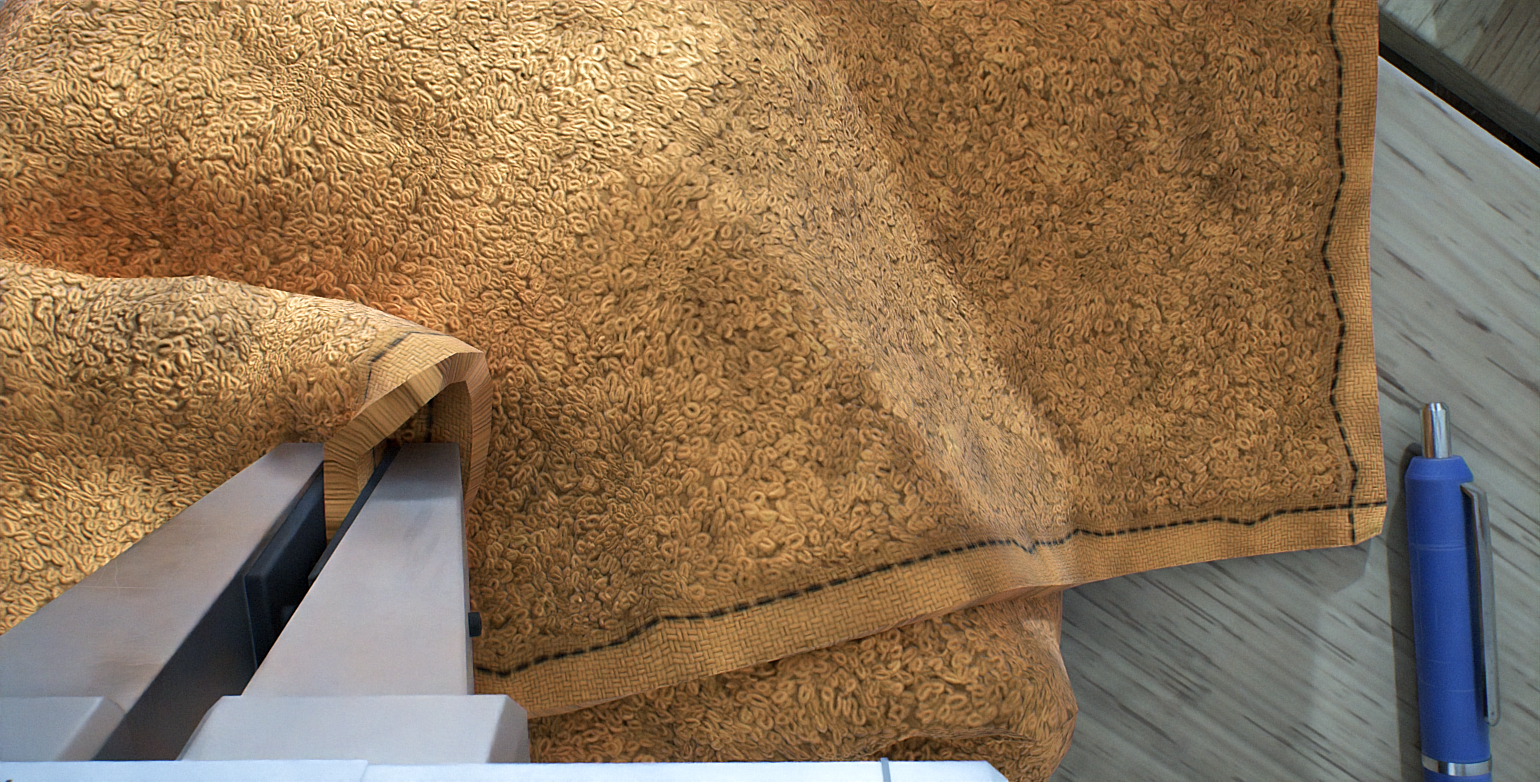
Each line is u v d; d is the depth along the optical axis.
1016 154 0.199
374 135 0.165
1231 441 0.215
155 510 0.160
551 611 0.164
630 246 0.161
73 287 0.154
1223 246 0.212
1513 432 0.222
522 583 0.166
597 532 0.162
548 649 0.164
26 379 0.151
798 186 0.173
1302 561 0.221
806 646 0.152
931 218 0.196
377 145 0.165
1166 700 0.220
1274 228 0.213
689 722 0.161
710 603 0.155
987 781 0.084
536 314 0.163
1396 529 0.221
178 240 0.168
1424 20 0.382
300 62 0.165
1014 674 0.158
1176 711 0.220
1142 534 0.209
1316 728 0.222
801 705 0.155
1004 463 0.191
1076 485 0.204
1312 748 0.222
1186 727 0.220
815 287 0.166
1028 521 0.188
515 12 0.168
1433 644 0.214
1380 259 0.220
